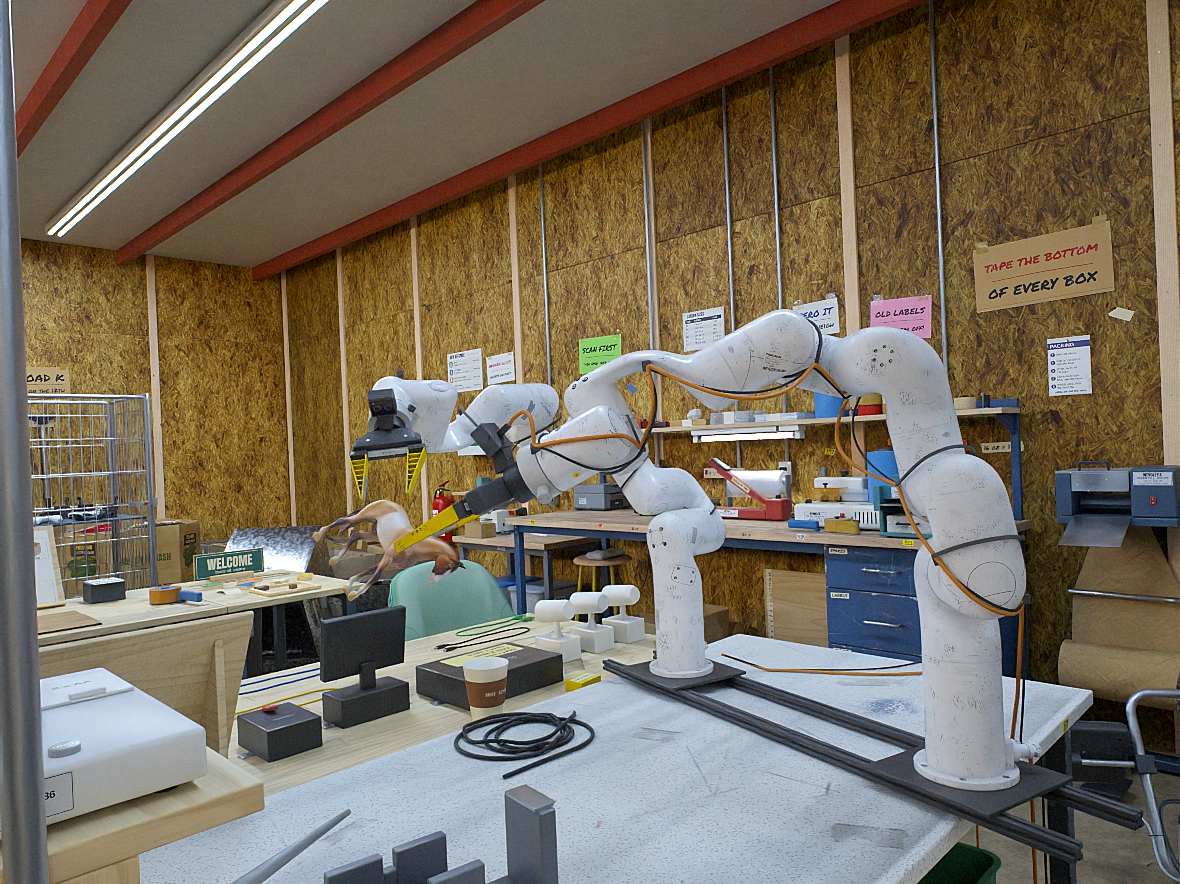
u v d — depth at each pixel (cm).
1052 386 322.7
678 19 362.7
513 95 433.4
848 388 106.1
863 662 166.7
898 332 99.6
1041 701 138.4
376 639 159.3
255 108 436.1
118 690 55.7
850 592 302.8
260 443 797.2
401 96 429.0
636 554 484.4
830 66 386.1
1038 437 327.3
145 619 266.2
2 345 37.5
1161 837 206.3
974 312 343.2
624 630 206.9
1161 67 293.0
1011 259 331.9
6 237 37.7
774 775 112.6
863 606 299.3
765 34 379.2
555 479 98.8
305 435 786.3
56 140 467.6
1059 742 141.4
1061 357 320.2
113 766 44.6
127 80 398.4
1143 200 299.7
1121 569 304.9
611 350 493.3
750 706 142.1
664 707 143.5
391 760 124.0
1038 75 323.1
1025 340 329.6
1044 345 324.7
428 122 464.1
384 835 99.6
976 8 338.8
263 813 107.3
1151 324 299.1
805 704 137.0
